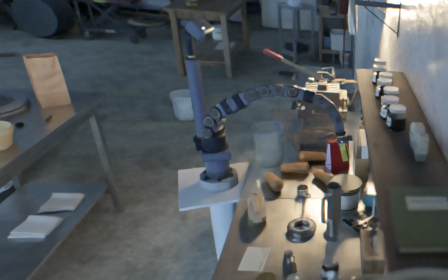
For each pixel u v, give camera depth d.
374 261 1.394
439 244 0.797
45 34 6.120
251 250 1.487
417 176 1.049
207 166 1.850
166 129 4.099
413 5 1.638
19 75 4.865
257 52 6.823
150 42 6.633
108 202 3.009
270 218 1.660
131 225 2.823
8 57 5.338
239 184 1.947
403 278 0.639
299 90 1.720
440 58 1.224
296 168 1.951
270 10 8.320
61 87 2.351
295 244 1.543
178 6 5.157
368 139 1.205
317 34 8.453
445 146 1.160
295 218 1.679
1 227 2.362
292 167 1.949
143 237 2.734
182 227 2.863
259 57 6.589
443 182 1.037
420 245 0.788
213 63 5.482
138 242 2.689
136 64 5.653
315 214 1.717
